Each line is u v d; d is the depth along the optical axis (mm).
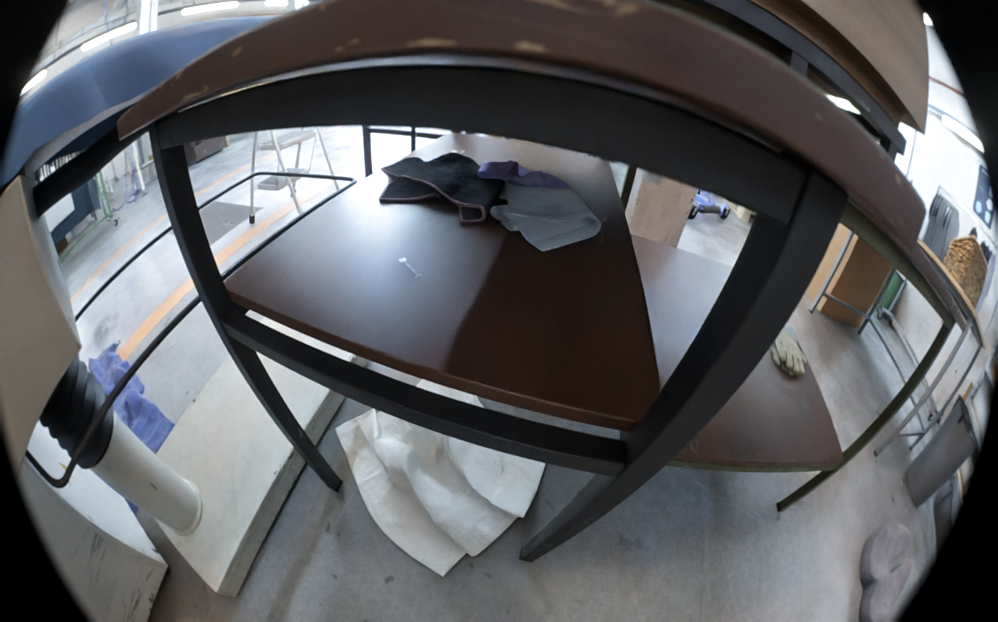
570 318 313
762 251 110
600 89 90
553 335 292
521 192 521
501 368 258
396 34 67
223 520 404
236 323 283
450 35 65
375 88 107
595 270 385
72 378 134
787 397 547
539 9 57
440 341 274
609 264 400
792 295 103
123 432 242
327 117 118
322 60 75
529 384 248
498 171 525
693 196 1467
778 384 580
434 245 392
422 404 249
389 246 383
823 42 118
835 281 1294
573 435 239
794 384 578
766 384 581
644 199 1569
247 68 78
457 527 581
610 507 268
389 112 112
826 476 420
